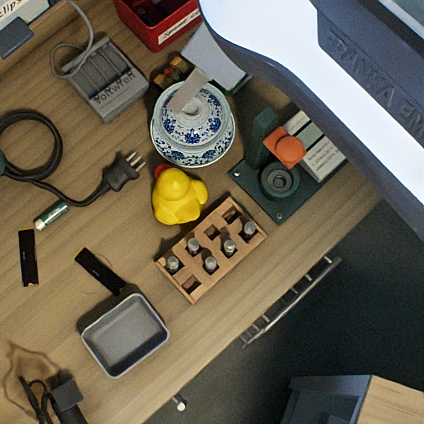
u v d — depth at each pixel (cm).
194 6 89.6
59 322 85.4
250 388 168.3
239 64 33.0
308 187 89.3
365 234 178.4
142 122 92.2
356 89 26.2
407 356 170.3
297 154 75.8
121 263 87.3
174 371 83.9
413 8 31.1
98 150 91.2
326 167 88.1
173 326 85.3
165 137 84.5
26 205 89.2
